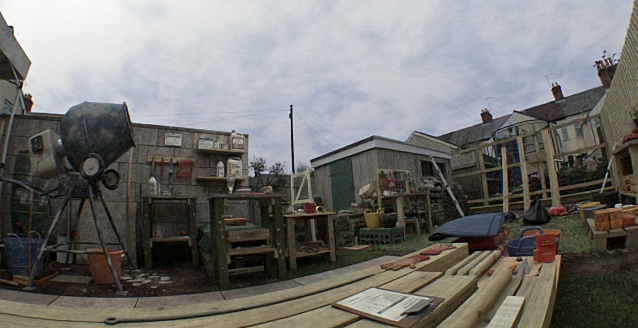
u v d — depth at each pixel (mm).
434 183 5096
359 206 3717
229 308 548
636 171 1062
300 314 536
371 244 3111
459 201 5759
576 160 4235
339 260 2349
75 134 1109
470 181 6812
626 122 1776
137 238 2069
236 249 1659
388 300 561
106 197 1934
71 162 1151
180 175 2438
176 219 2390
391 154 4962
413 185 4658
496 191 6535
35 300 571
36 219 1163
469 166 6828
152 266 1927
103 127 1286
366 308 526
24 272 732
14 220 960
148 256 1820
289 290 747
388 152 4912
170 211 2366
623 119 1870
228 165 2761
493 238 1202
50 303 626
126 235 1915
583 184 3609
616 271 622
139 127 2287
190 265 2138
